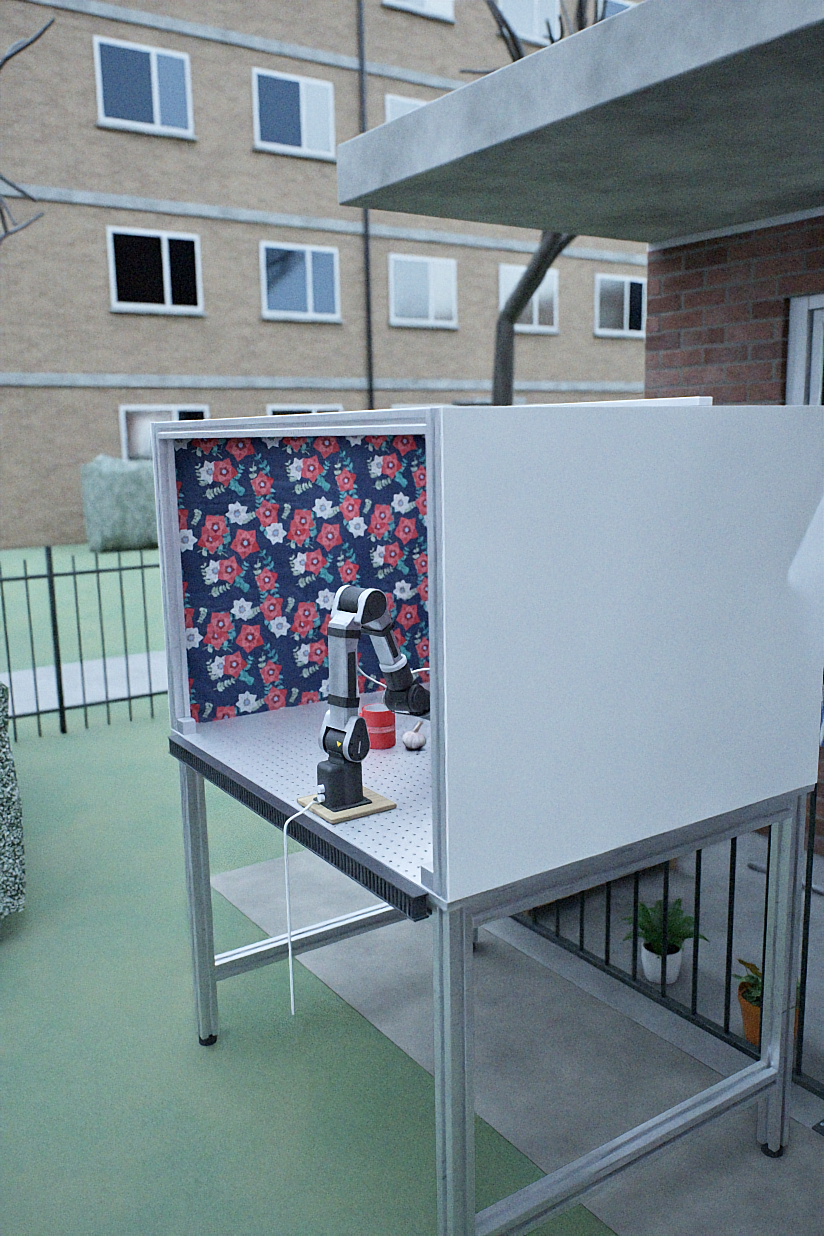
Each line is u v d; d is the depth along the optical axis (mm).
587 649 1737
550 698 1705
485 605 1600
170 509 2548
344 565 2884
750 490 1913
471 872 1663
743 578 1938
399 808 2066
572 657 1720
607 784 1811
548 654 1689
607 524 1721
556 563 1670
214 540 2657
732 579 1921
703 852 3990
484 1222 1862
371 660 2980
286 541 2773
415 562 3017
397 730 2608
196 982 2778
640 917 3141
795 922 2224
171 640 2588
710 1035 2789
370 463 2884
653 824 1894
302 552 2804
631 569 1768
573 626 1711
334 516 2844
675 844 1979
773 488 1950
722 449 1854
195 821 2676
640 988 2851
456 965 1694
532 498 1622
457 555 1556
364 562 2919
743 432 1879
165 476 2519
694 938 2673
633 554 1766
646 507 1767
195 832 2679
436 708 1614
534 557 1642
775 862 2209
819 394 3765
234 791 2272
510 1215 1865
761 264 3837
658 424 1755
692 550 1848
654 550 1793
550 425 1622
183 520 2602
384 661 2116
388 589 2978
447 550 1545
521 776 1694
